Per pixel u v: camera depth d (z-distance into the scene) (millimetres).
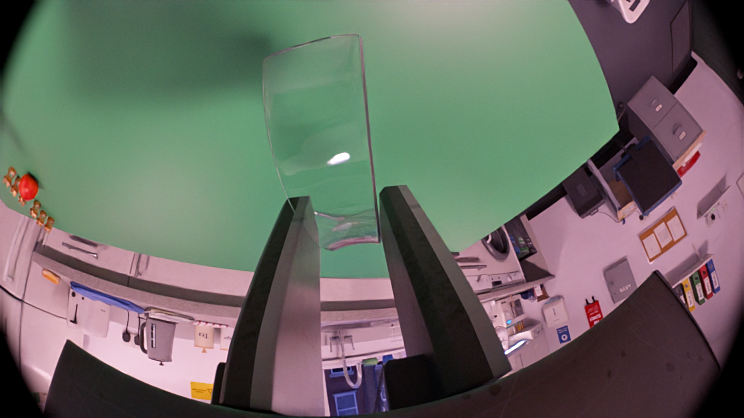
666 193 675
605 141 302
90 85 99
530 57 177
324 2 130
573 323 1677
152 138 185
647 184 829
